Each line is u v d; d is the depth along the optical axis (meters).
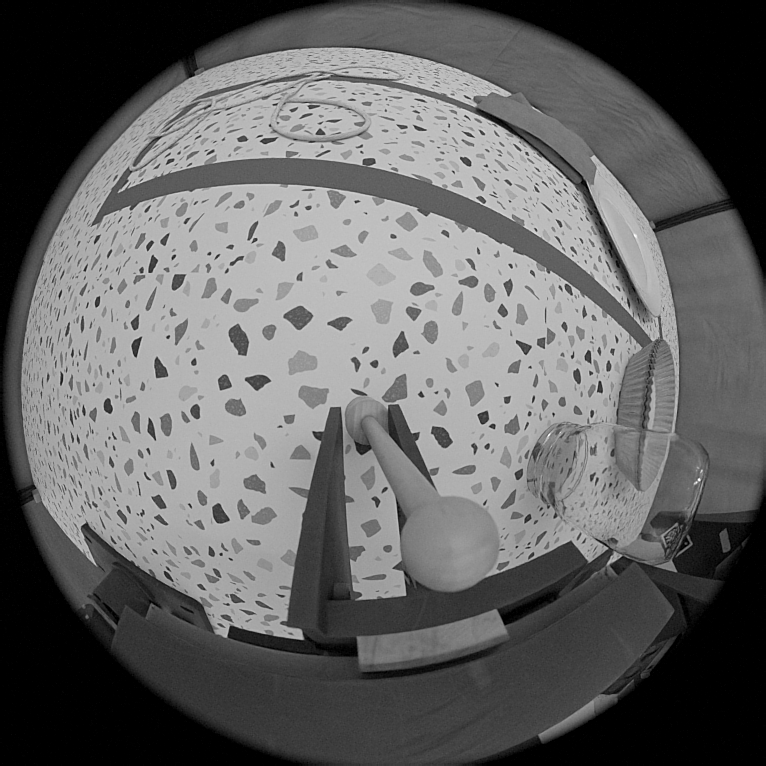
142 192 0.074
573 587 0.182
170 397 0.101
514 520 0.153
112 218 0.066
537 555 0.165
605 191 0.182
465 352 0.138
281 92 0.093
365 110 0.116
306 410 0.120
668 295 0.279
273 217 0.110
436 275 0.133
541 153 0.163
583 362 0.165
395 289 0.128
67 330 0.061
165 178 0.080
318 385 0.121
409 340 0.130
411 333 0.130
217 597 0.103
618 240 0.181
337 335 0.122
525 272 0.148
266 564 0.114
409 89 0.123
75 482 0.062
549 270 0.155
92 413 0.078
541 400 0.153
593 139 0.179
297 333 0.117
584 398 0.167
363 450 0.127
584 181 0.185
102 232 0.064
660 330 0.237
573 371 0.162
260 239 0.110
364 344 0.125
